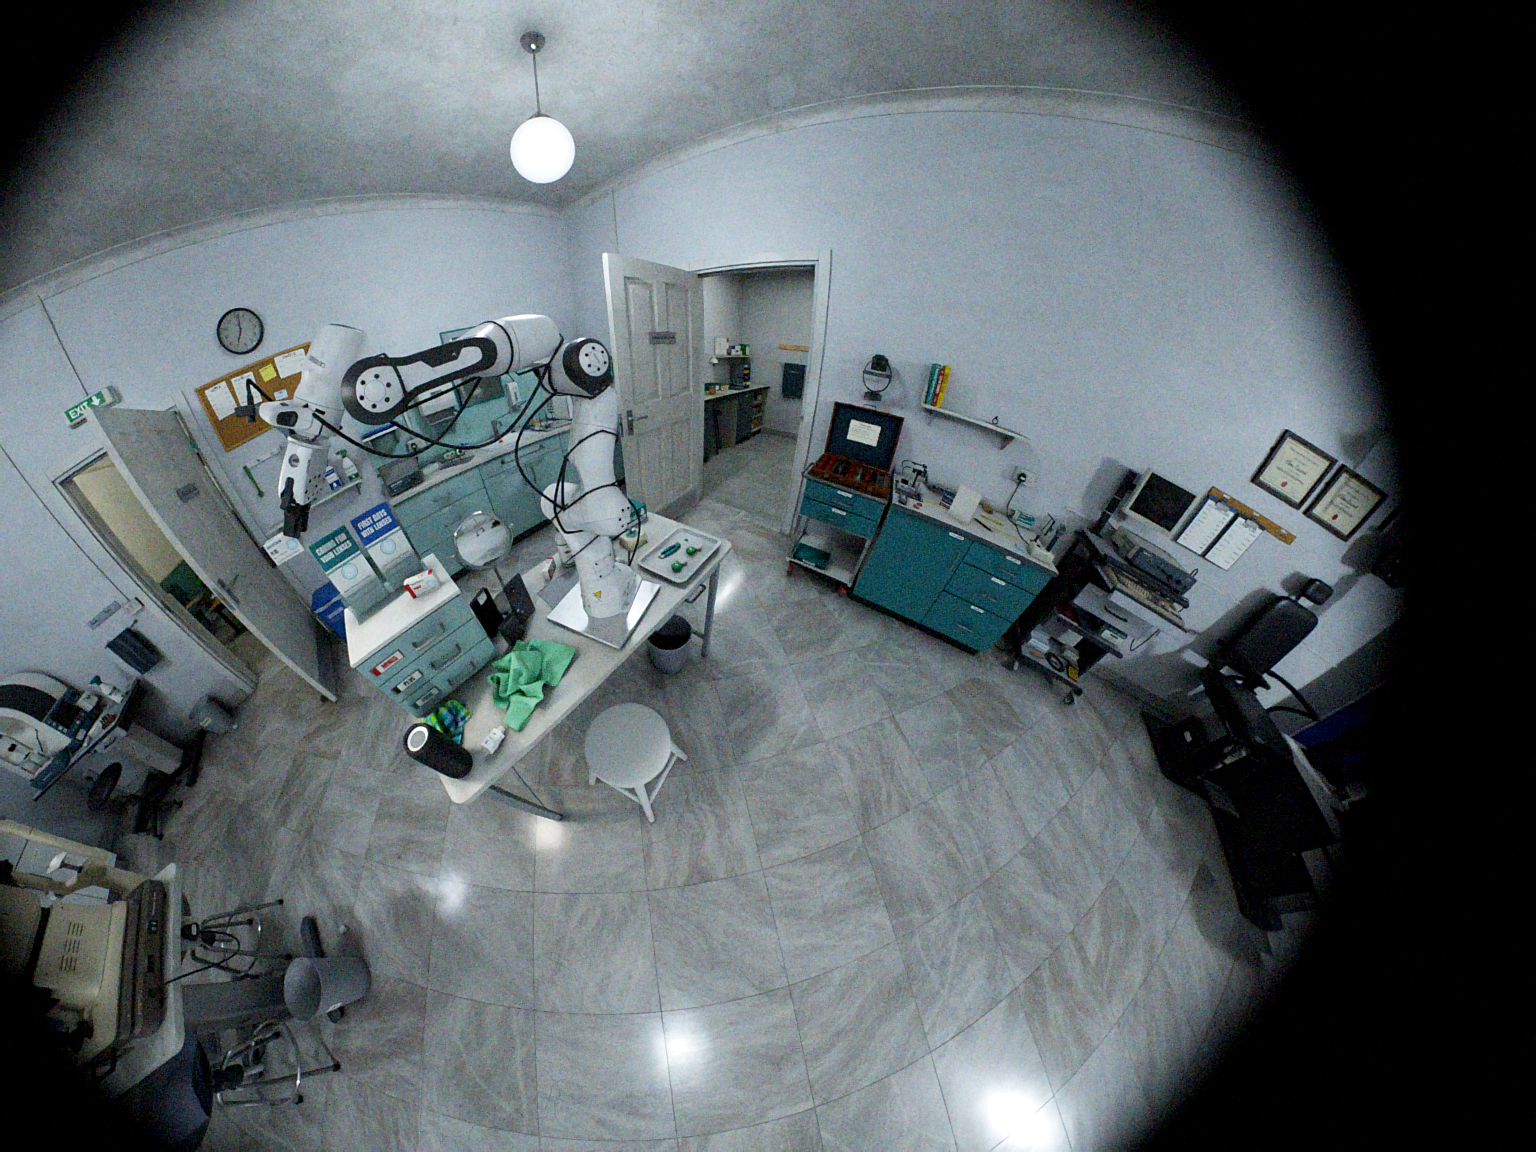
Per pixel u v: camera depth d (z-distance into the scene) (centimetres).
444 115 47.6
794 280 322.7
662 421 209.6
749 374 451.2
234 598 79.0
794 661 153.5
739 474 352.8
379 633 52.2
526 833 94.8
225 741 92.1
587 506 64.7
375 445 173.6
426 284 146.2
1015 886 41.4
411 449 195.0
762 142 83.7
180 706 75.7
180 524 53.3
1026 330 67.0
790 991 43.6
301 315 93.8
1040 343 64.8
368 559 188.5
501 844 90.1
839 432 167.7
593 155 107.6
